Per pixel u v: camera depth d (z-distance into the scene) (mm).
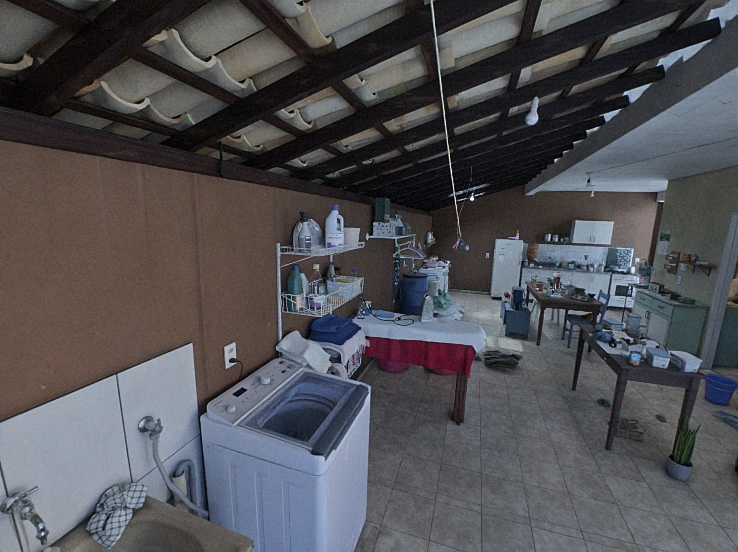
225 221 1516
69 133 944
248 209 1664
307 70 1126
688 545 1805
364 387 1752
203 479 1494
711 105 2105
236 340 1660
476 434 2818
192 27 904
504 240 7612
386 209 3584
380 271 4188
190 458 1410
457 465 2444
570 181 6017
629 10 1209
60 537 936
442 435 2794
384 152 2130
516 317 5265
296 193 2093
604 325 3363
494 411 3176
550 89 1771
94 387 1010
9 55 785
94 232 984
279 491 1302
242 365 1599
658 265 5468
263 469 1310
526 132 2742
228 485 1393
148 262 1165
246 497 1370
